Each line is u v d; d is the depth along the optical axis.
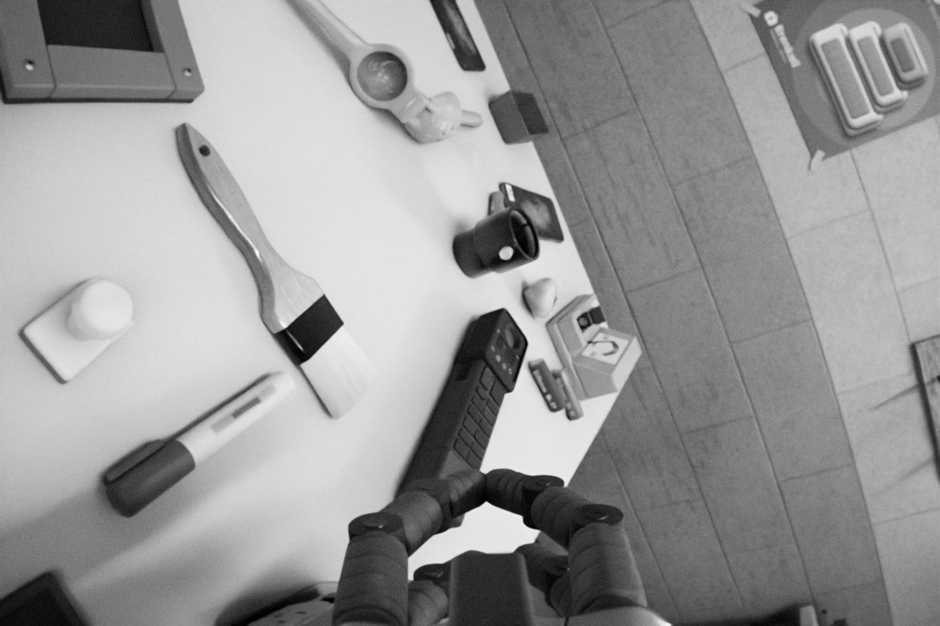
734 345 1.457
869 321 1.326
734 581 1.614
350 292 0.413
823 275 1.342
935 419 1.296
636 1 1.342
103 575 0.197
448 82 0.675
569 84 1.448
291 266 0.368
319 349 0.350
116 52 0.263
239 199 0.328
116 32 0.277
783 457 1.477
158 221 0.284
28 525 0.177
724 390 1.493
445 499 0.191
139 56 0.277
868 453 1.394
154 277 0.273
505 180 0.731
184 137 0.304
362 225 0.450
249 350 0.316
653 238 1.467
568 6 1.400
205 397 0.279
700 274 1.447
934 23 1.118
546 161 1.516
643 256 1.487
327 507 0.326
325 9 0.443
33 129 0.226
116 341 0.242
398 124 0.545
